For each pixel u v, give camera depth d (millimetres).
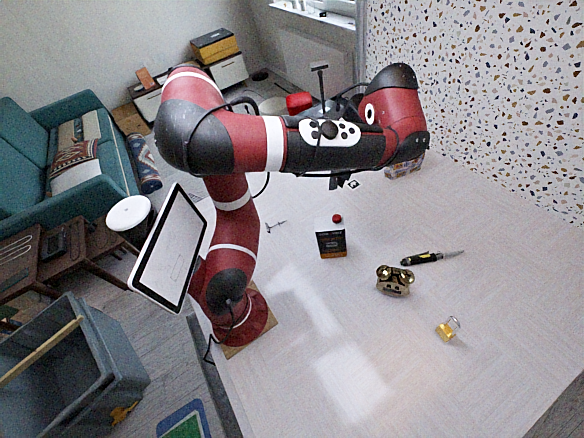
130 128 3359
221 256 669
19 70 2849
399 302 913
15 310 2108
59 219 1935
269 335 921
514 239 979
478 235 1013
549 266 900
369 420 735
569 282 860
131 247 1848
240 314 821
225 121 378
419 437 696
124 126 3312
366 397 768
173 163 382
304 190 1318
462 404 722
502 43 861
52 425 1161
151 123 3689
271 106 3166
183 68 447
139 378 1526
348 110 639
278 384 826
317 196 1278
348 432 727
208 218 1314
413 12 1048
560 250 926
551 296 844
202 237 692
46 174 2516
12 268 1627
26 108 3059
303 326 919
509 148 1018
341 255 1047
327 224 930
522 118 927
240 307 793
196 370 1618
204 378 1583
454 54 1003
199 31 3463
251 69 4089
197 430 1388
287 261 1088
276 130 399
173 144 360
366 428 726
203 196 2576
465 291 898
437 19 987
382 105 531
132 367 1552
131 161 3182
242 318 848
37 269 1669
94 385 1233
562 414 1227
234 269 660
